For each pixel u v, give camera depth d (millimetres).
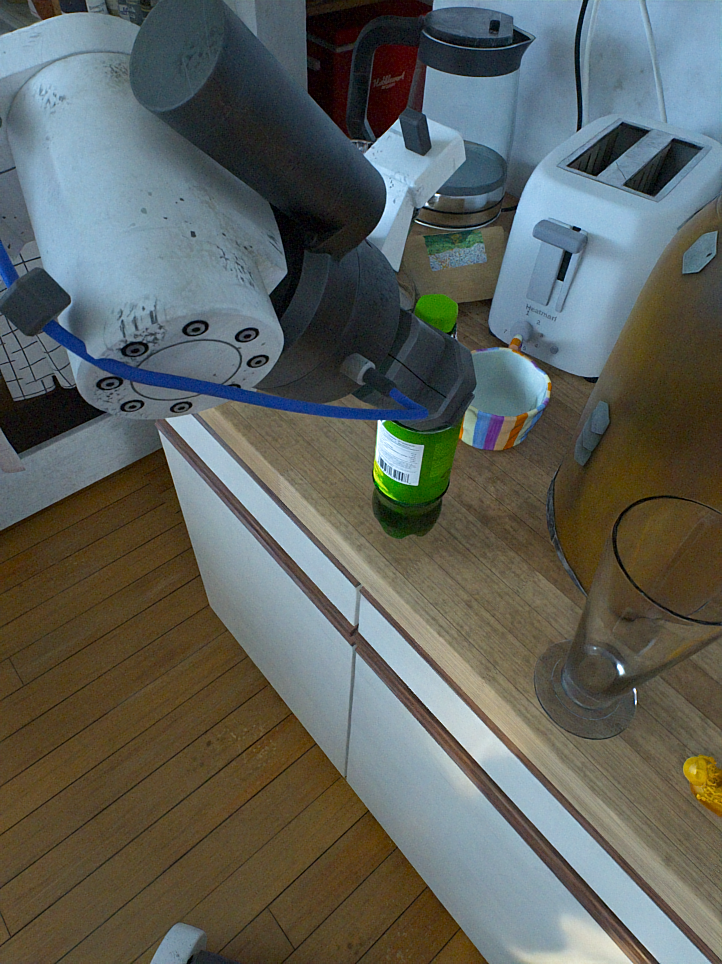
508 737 498
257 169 198
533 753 477
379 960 1109
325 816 1247
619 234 586
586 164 671
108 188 183
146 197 183
